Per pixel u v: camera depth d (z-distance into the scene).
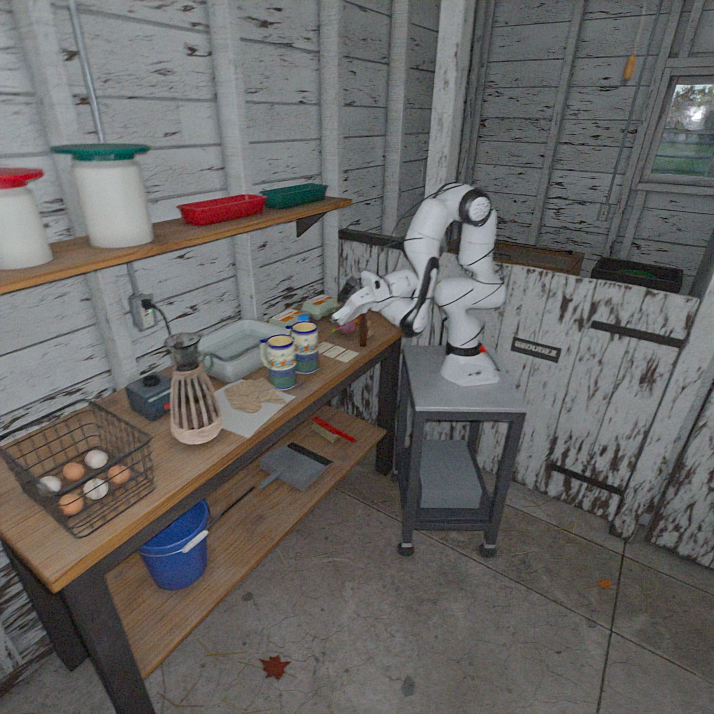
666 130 2.847
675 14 2.557
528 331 1.906
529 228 3.521
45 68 1.103
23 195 0.974
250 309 1.957
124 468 1.104
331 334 1.882
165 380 1.374
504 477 1.713
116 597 1.442
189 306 1.767
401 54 2.364
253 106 1.761
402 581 1.834
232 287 1.930
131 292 1.551
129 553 1.083
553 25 2.959
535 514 2.152
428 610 1.728
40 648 1.522
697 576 1.874
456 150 1.864
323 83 2.017
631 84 2.854
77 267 1.044
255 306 1.937
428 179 1.894
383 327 1.952
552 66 3.045
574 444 1.985
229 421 1.344
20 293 1.271
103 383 1.554
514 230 3.590
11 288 0.946
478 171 3.571
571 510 2.177
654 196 3.005
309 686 1.494
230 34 1.487
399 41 2.345
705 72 2.576
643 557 1.951
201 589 1.470
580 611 1.734
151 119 1.445
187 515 1.568
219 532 1.670
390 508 2.173
